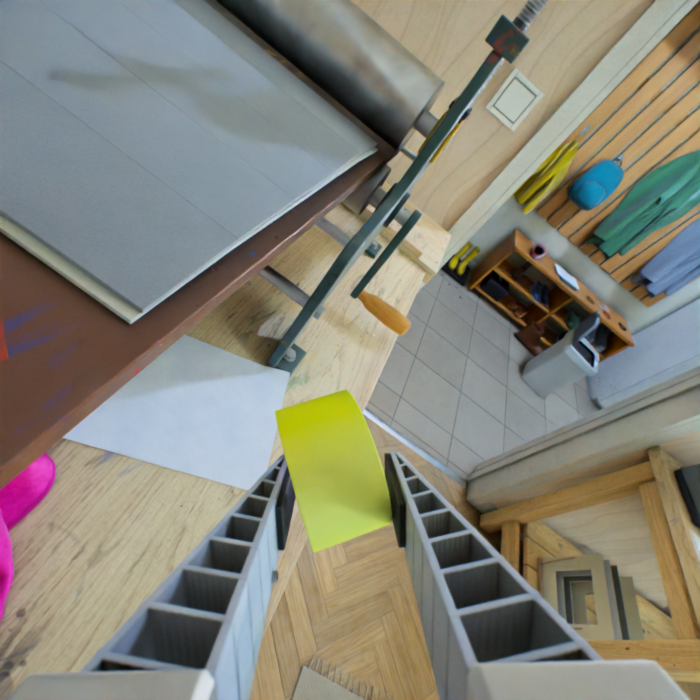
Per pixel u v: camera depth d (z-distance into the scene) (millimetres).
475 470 1784
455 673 58
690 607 883
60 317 150
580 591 1369
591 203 2350
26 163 173
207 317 452
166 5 338
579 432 1349
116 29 273
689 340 2466
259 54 394
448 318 2475
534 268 2912
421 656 1205
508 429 2126
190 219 204
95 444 320
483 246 2952
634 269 2652
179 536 315
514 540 1440
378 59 375
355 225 757
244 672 67
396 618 1232
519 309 2902
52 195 170
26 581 256
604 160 2284
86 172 186
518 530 1475
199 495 340
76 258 160
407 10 766
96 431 326
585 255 2728
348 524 105
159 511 318
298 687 997
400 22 781
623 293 2789
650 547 1443
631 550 1492
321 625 1111
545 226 2709
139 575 288
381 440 1616
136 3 311
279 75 387
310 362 495
